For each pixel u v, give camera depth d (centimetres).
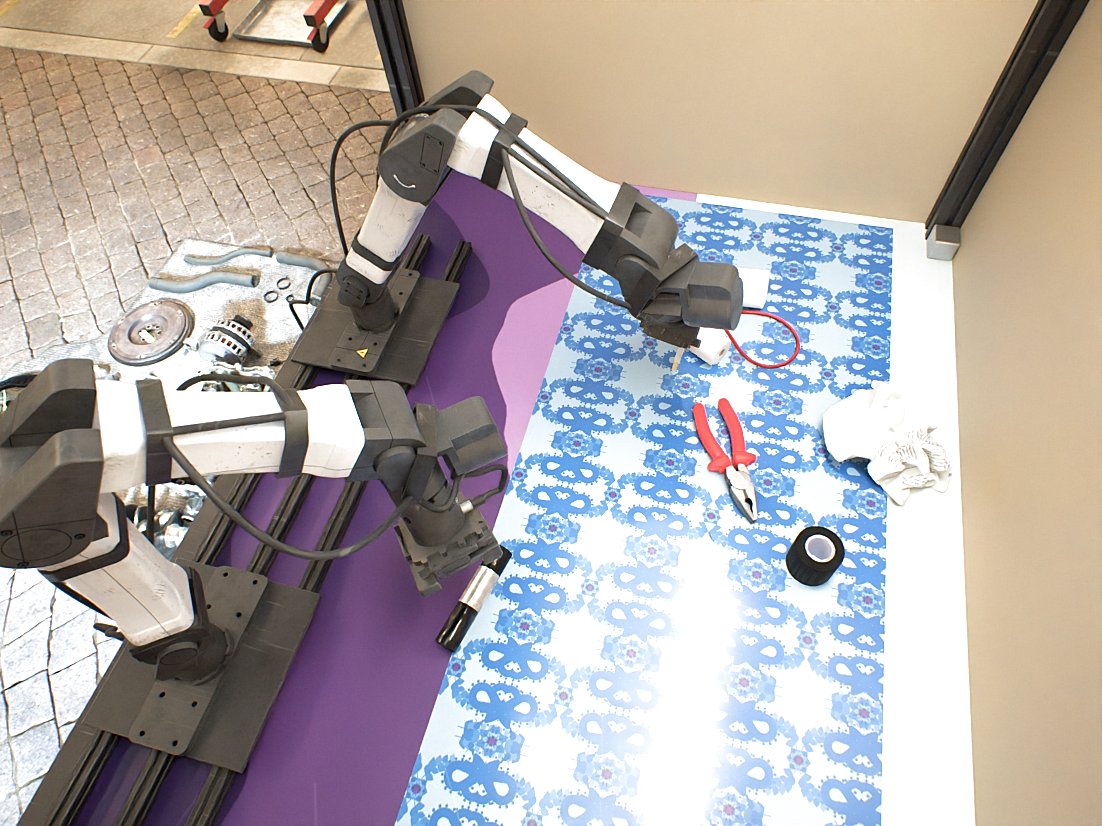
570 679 80.3
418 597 86.5
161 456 49.0
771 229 117.0
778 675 79.4
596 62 107.6
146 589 61.9
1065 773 58.3
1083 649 59.1
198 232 246.7
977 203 105.1
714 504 91.0
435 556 70.3
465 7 105.8
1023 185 89.8
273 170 262.6
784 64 100.5
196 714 77.0
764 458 94.2
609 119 115.1
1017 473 76.3
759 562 86.5
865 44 95.5
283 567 89.5
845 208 117.5
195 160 268.7
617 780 74.6
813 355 102.8
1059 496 67.2
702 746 75.9
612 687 79.6
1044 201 82.9
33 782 154.6
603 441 96.8
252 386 192.6
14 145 279.3
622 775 74.8
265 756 77.7
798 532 88.4
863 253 113.0
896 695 77.8
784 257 113.4
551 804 73.7
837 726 76.3
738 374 101.7
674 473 93.7
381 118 276.8
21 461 48.7
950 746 74.9
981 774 71.7
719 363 102.9
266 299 227.0
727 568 86.3
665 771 74.8
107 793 76.6
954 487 90.7
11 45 318.6
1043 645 65.1
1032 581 69.1
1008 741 67.8
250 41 310.9
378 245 87.8
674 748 76.0
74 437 45.1
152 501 71.0
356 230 243.1
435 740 77.6
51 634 172.6
